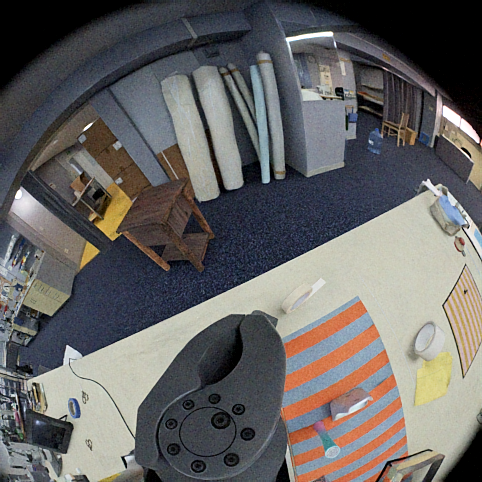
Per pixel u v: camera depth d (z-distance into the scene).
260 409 0.057
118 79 0.645
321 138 1.253
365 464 0.150
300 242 1.395
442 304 0.216
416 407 0.157
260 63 0.622
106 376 0.516
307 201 1.556
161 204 1.080
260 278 0.481
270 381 0.068
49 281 1.934
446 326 0.187
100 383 0.511
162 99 1.090
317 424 0.262
